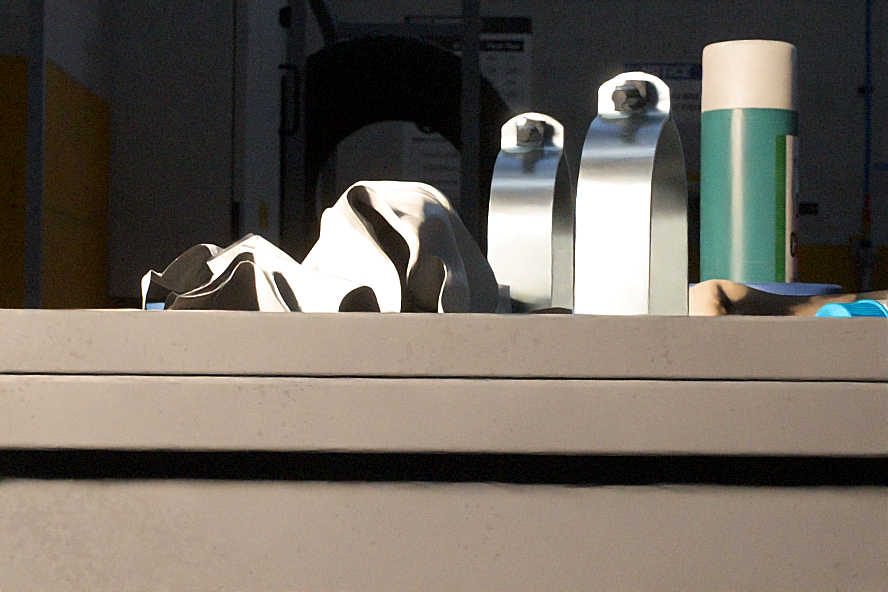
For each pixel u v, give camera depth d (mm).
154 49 3801
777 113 1633
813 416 821
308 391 823
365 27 6623
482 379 824
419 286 1017
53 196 3286
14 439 823
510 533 839
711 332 823
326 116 5546
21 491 840
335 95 5408
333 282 967
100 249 3709
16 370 824
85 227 3562
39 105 3185
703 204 1652
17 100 3186
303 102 5293
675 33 8002
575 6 8007
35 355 824
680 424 822
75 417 823
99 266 3701
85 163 3557
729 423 822
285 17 4428
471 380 824
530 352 823
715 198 1639
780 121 1634
